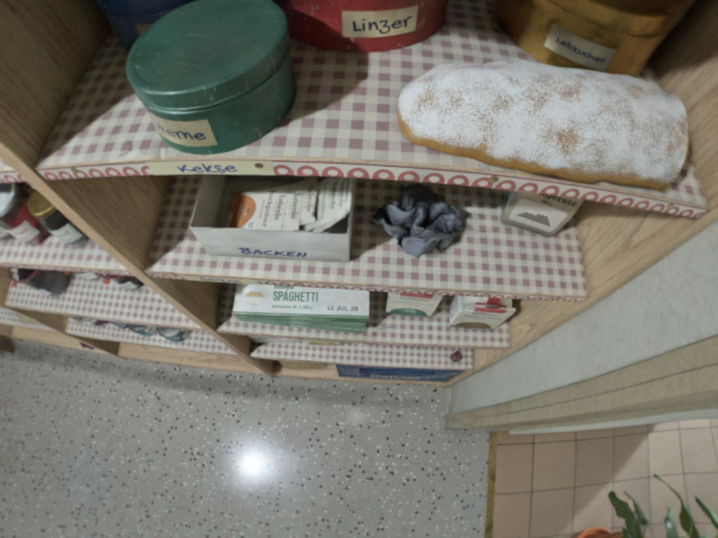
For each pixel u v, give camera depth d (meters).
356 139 0.317
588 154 0.271
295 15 0.335
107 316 0.897
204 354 1.556
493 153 0.290
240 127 0.294
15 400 1.531
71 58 0.336
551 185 0.314
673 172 0.273
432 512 1.427
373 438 1.535
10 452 1.444
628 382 0.450
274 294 0.828
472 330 0.896
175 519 1.391
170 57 0.261
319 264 0.570
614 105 0.254
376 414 1.569
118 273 0.580
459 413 1.344
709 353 0.312
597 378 0.531
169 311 0.905
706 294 0.333
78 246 0.580
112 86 0.349
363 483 1.471
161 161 0.314
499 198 0.613
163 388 1.589
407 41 0.356
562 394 0.637
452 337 0.890
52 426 1.499
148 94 0.251
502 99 0.268
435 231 0.549
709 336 0.325
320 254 0.550
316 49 0.359
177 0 0.307
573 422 0.866
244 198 0.592
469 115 0.273
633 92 0.260
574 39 0.315
